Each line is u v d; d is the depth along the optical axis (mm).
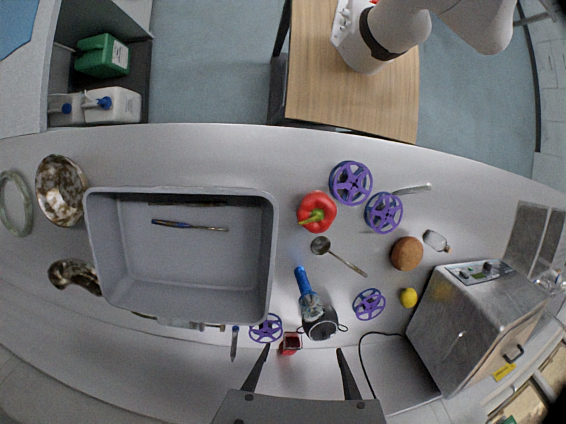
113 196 504
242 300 507
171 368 511
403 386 372
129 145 488
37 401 306
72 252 586
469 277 365
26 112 495
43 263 621
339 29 432
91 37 939
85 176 496
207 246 523
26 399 295
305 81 488
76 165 468
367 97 476
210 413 387
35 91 477
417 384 359
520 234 519
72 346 512
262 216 486
